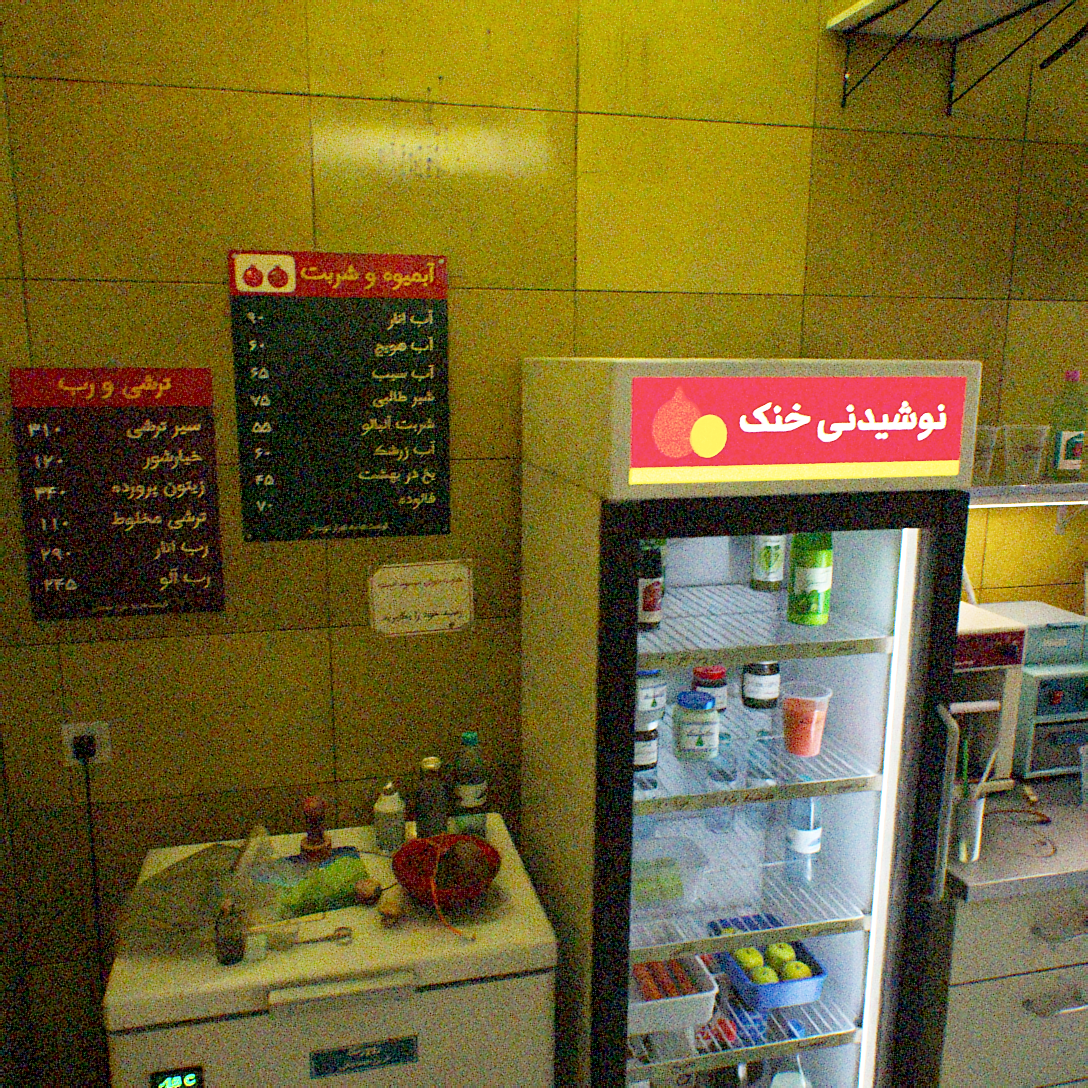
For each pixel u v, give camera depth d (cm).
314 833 184.3
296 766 200.3
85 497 180.0
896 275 210.6
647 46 189.0
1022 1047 181.9
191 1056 150.4
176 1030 149.0
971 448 154.1
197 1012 148.8
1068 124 213.2
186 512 184.6
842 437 148.3
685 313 201.2
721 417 143.1
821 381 145.7
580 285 194.9
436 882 172.1
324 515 191.5
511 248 190.3
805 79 197.6
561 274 193.6
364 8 176.0
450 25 180.0
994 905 173.7
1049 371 224.1
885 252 209.0
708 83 193.2
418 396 191.3
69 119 168.6
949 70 204.5
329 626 196.5
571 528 162.1
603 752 149.9
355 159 180.6
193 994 148.1
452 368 192.1
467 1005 160.0
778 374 143.9
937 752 163.8
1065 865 175.0
